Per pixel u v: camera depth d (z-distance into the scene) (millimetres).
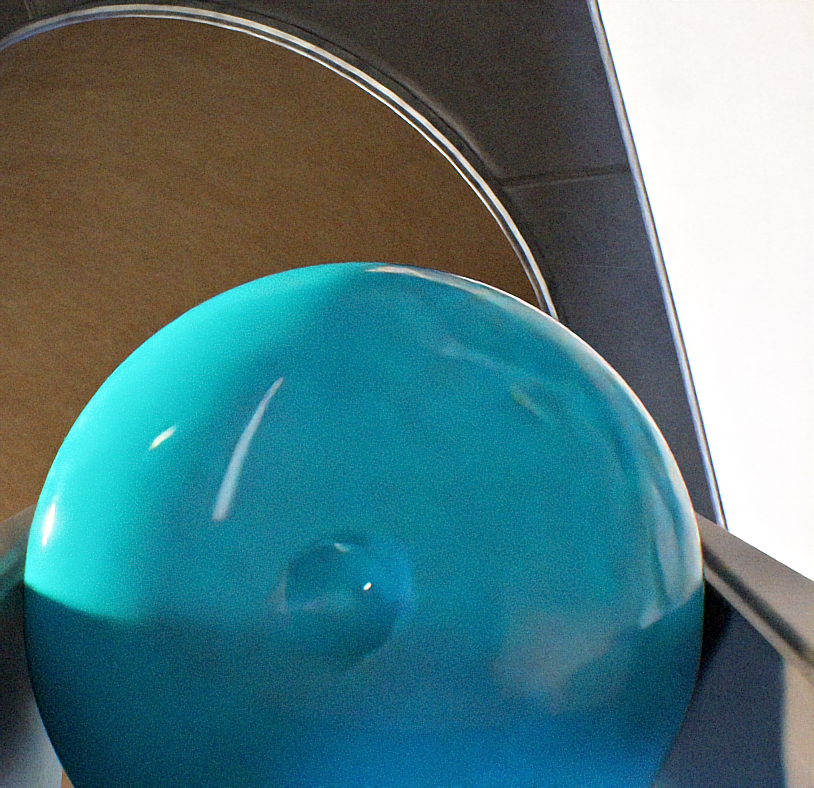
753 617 106
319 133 1360
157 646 110
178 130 1317
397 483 109
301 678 107
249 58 1412
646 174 379
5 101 1366
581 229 1416
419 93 1426
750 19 357
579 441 109
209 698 108
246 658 108
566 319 1451
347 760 106
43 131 1307
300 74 1408
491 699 105
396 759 106
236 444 111
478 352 111
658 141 375
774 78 360
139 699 110
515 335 111
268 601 109
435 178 1394
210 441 112
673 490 110
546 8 1358
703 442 398
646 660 106
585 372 111
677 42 365
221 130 1327
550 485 108
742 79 363
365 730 106
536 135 1401
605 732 105
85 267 1176
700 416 396
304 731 107
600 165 1389
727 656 110
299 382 111
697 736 116
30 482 1031
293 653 108
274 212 1277
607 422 109
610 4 368
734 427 393
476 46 1392
